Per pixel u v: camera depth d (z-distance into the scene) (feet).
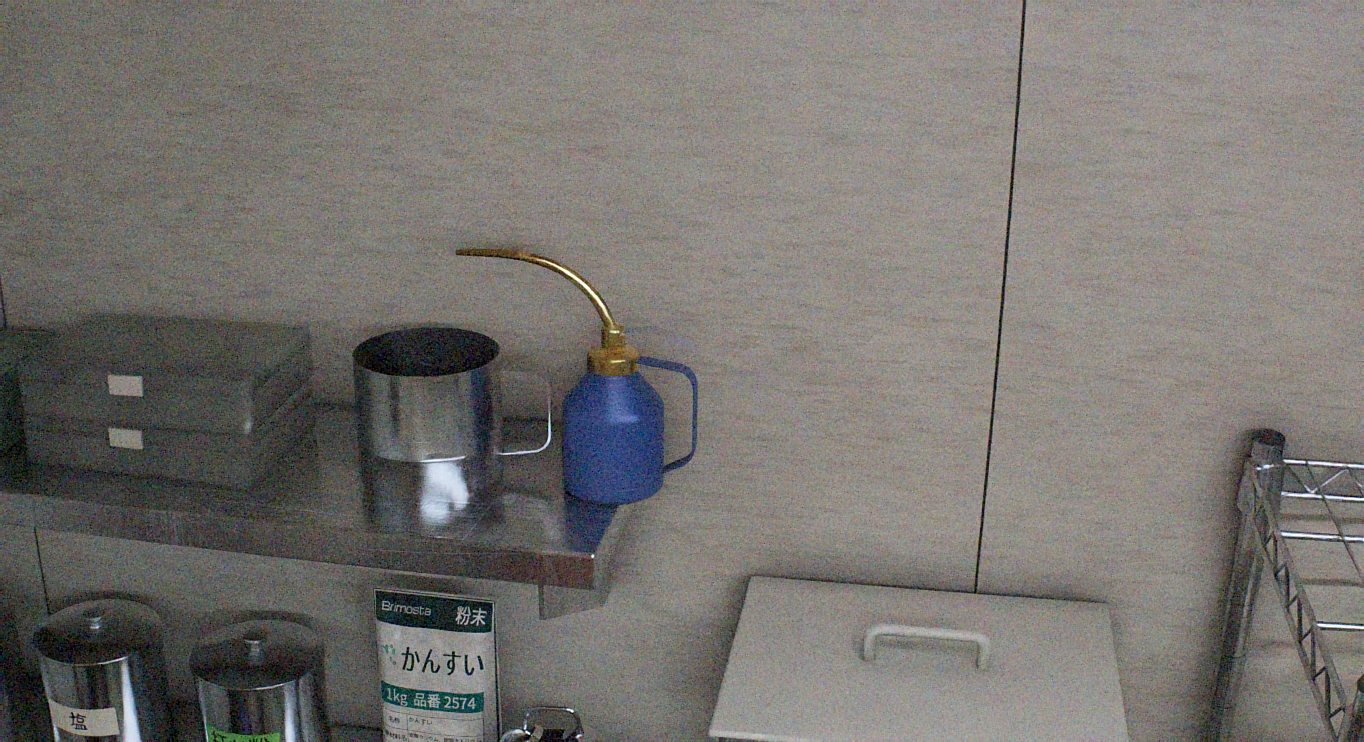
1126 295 4.067
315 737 4.370
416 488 3.903
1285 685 4.387
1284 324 4.025
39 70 4.310
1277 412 4.111
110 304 4.536
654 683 4.694
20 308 4.591
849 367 4.254
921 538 4.397
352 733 4.869
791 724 3.726
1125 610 4.380
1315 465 4.082
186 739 4.784
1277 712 4.421
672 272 4.237
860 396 4.278
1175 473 4.216
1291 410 4.103
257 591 4.805
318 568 4.738
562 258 4.270
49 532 4.862
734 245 4.184
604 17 4.023
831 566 4.469
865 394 4.274
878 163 4.049
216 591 4.831
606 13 4.019
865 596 4.336
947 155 4.014
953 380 4.222
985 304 4.135
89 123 4.344
